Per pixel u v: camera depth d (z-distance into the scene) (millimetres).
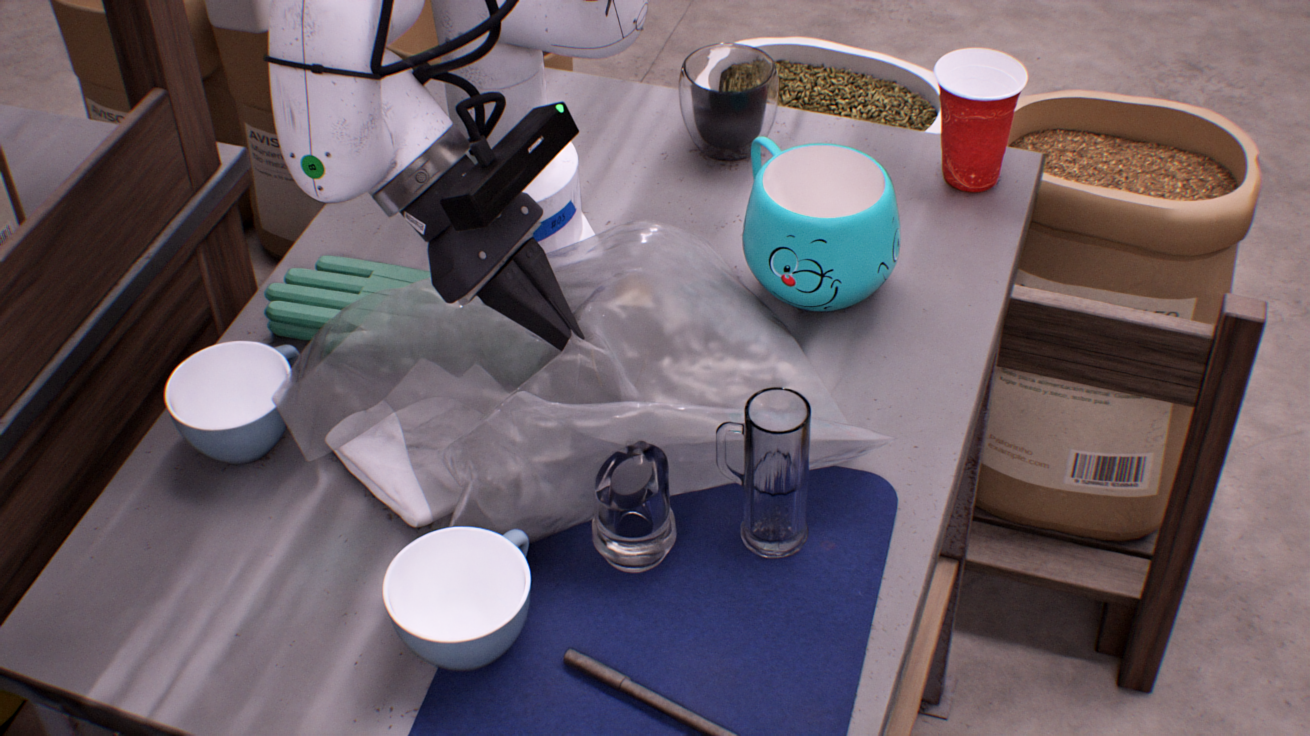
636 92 1544
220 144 1399
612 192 1427
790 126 1494
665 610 1078
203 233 1357
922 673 1666
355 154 1047
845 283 1241
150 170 1271
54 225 1165
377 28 1014
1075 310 1628
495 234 1128
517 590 1056
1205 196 1712
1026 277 1755
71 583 1111
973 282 1323
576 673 1042
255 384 1223
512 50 1238
